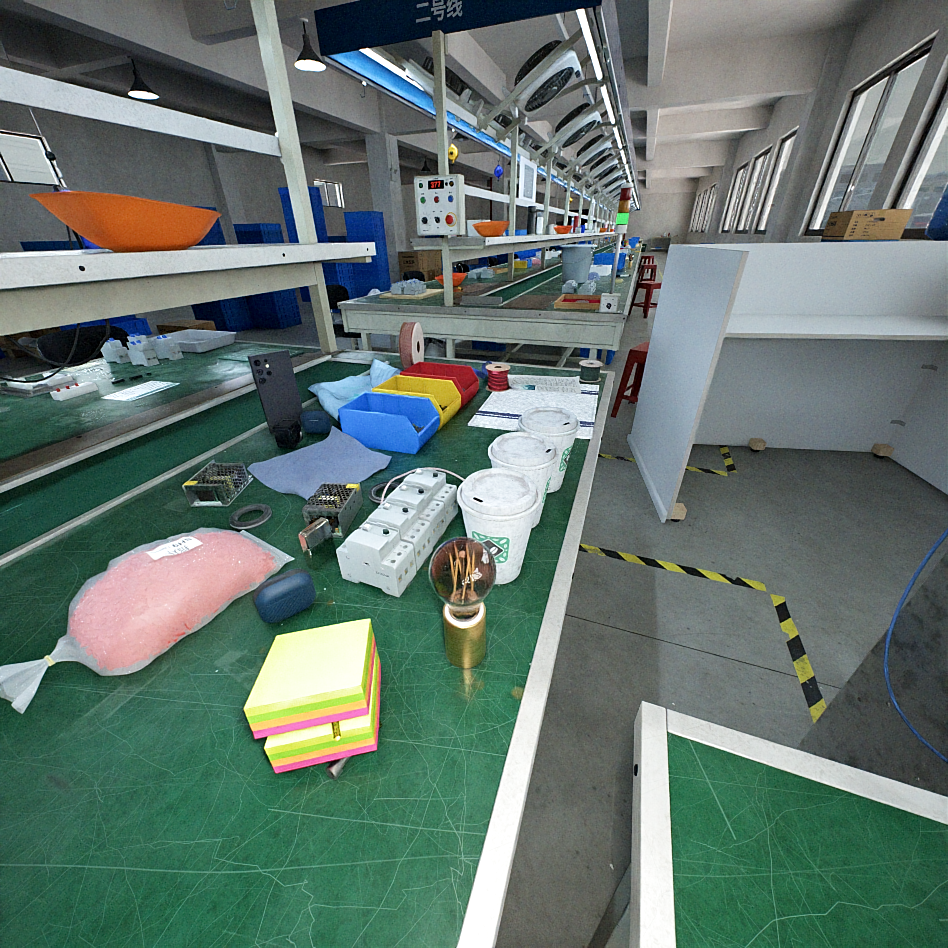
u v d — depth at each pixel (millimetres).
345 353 1433
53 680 383
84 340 1772
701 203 20230
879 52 4983
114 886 260
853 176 5295
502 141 2755
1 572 509
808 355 2076
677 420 1698
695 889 255
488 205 26698
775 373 2142
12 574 506
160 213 703
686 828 281
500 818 286
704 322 1488
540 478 512
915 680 615
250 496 650
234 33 4782
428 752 325
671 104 6899
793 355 2086
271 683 303
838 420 2217
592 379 1111
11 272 525
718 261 1403
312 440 825
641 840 275
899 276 1857
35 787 308
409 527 496
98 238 699
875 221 3670
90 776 314
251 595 470
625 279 3476
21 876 265
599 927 550
